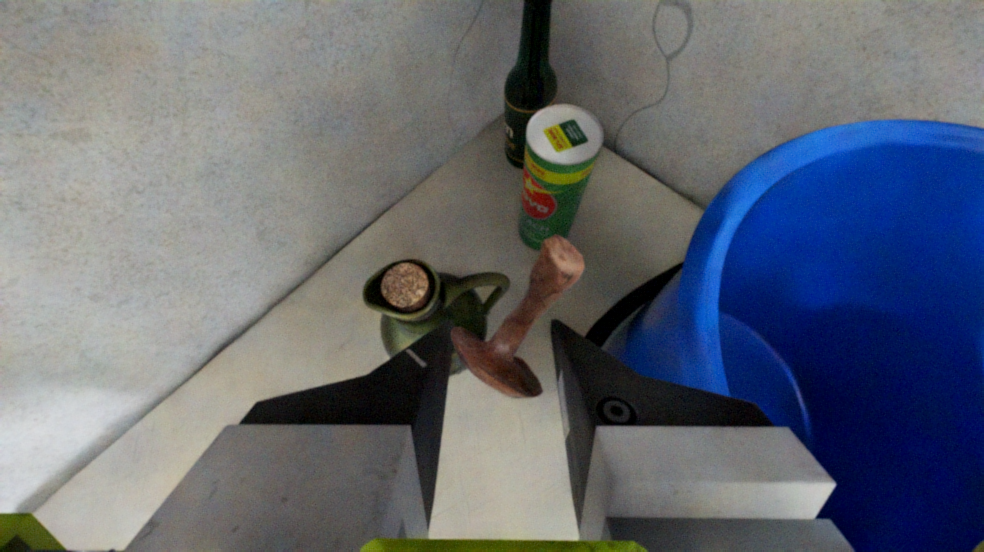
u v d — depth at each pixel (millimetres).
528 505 345
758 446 65
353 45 324
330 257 488
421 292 249
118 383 359
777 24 305
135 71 226
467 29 416
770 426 72
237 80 271
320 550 51
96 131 229
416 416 75
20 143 208
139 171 261
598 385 85
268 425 70
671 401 78
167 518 55
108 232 270
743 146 400
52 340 288
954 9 237
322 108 339
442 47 405
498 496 349
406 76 392
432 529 339
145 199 275
